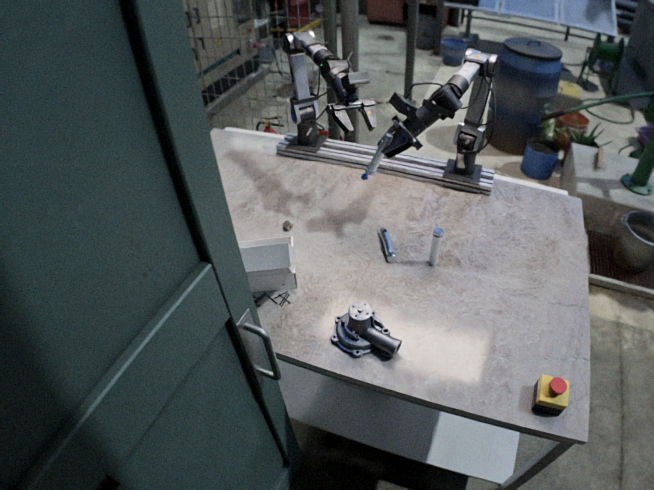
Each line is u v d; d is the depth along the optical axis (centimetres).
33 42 29.4
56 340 40.9
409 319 106.2
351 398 149.3
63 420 43.8
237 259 69.7
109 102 39.4
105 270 45.7
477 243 124.9
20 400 37.4
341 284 115.5
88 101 37.0
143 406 55.5
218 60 352.3
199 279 61.1
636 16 450.5
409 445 135.3
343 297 112.2
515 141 293.2
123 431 52.4
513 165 292.7
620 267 216.0
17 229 33.6
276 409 108.0
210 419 79.2
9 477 36.8
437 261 120.2
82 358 45.1
